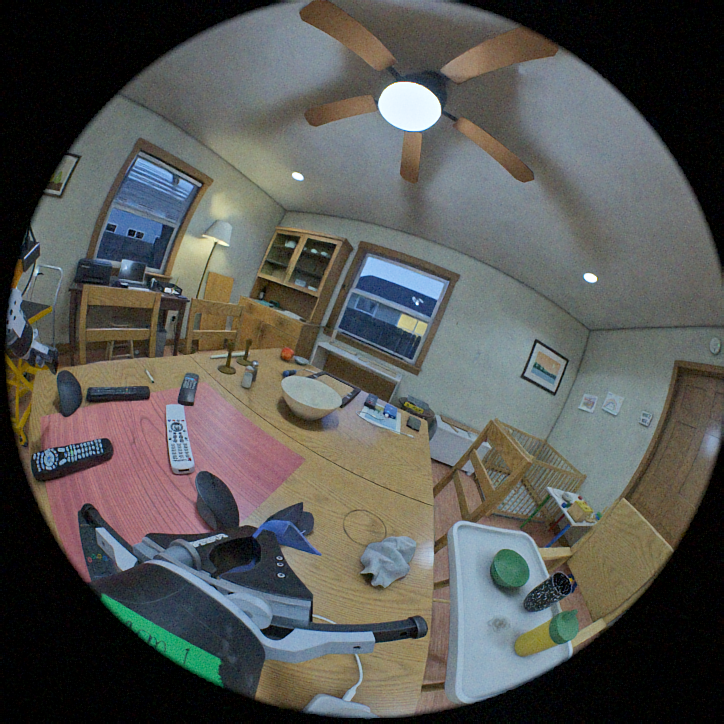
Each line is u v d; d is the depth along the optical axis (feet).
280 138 3.257
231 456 1.199
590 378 5.200
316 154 3.974
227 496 0.785
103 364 0.869
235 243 7.235
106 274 2.012
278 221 8.870
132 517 0.306
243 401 1.940
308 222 8.638
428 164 3.361
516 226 3.951
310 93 1.669
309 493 1.240
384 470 1.853
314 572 0.654
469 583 0.662
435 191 4.314
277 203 8.065
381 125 2.504
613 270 2.419
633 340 3.058
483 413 7.428
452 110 1.582
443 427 6.628
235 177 5.147
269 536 0.307
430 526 1.244
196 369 1.960
